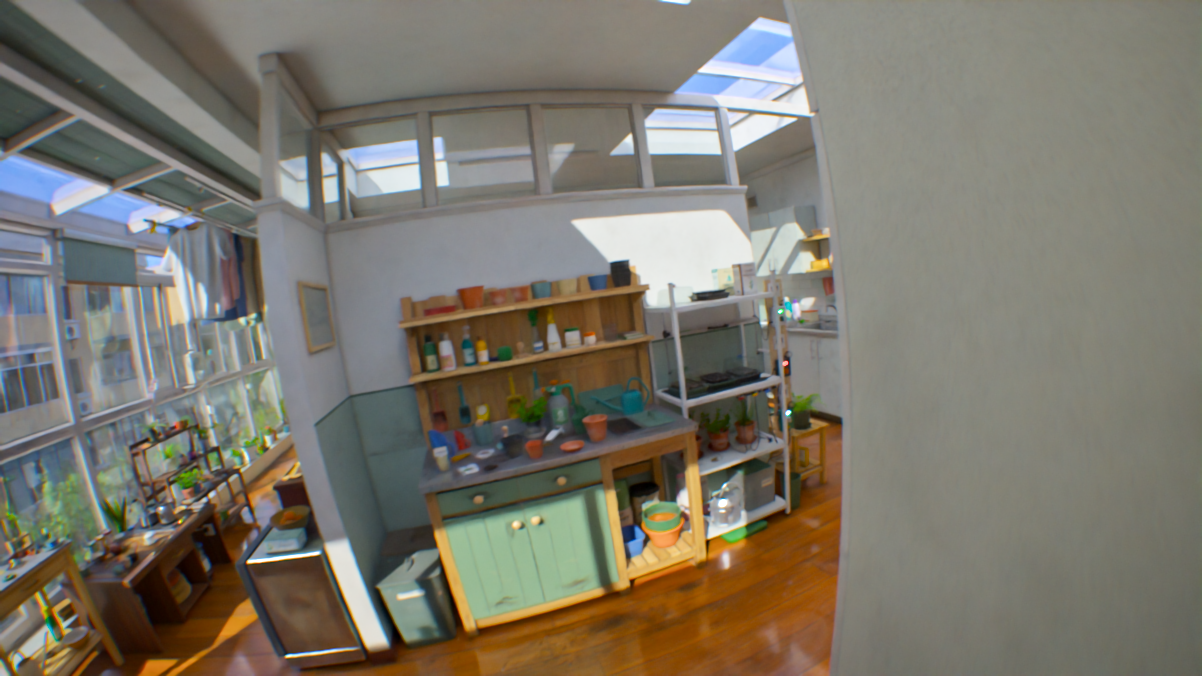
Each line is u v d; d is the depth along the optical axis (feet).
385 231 7.130
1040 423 1.030
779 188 16.484
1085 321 0.871
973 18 0.958
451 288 7.590
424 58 5.898
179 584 6.133
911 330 1.484
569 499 6.544
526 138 10.532
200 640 5.240
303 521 5.821
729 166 9.402
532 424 7.509
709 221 9.203
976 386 1.247
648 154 8.759
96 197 6.054
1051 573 0.966
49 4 1.453
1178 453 0.620
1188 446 0.594
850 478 1.887
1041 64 0.818
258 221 4.684
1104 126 0.709
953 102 1.125
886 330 1.598
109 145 5.085
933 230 1.322
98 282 7.345
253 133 6.130
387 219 7.089
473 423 7.752
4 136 2.925
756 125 12.729
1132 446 0.749
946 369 1.357
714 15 5.869
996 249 1.112
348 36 4.761
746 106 9.457
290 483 6.302
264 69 4.462
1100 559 0.812
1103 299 0.813
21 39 1.955
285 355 4.928
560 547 6.539
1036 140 0.907
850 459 1.878
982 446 1.237
